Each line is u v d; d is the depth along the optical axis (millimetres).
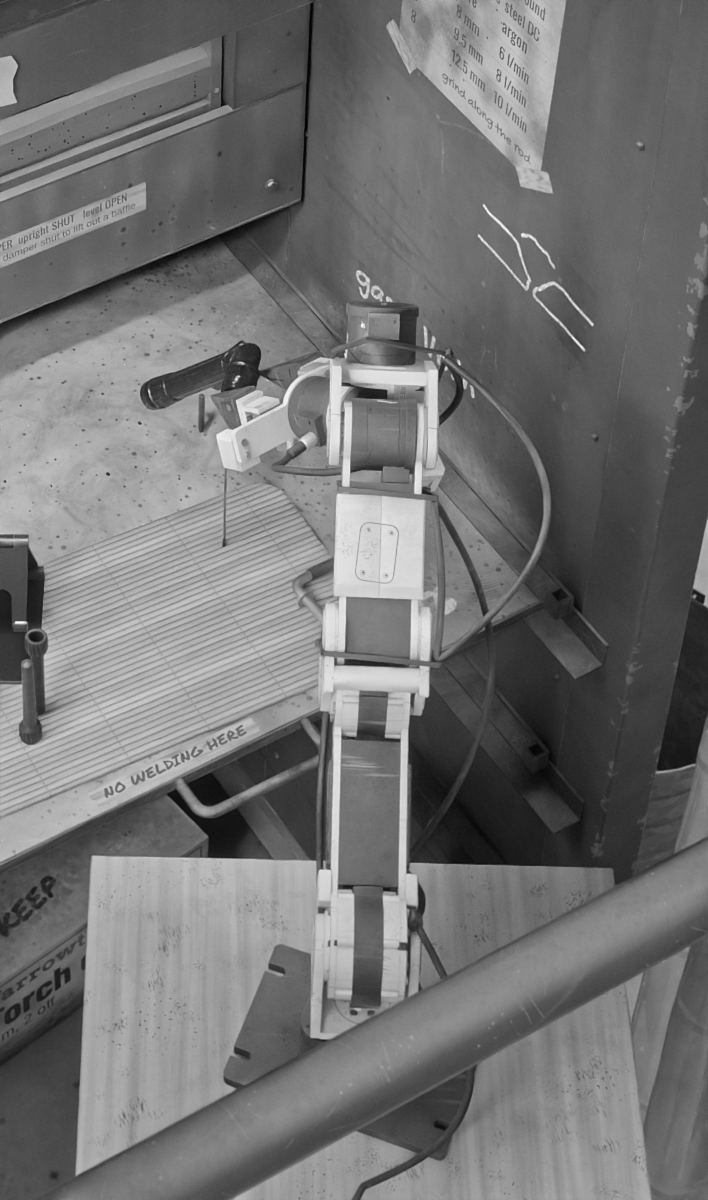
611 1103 2097
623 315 2247
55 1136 3117
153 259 2640
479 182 2383
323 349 2734
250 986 2176
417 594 2041
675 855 1089
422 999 1039
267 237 2819
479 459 2569
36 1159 3097
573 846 2672
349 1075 1014
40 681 2382
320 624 2488
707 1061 3175
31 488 2619
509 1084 2110
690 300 2142
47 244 2548
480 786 2827
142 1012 2160
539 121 2256
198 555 2550
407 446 2047
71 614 2500
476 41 2301
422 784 2906
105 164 2523
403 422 2050
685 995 3239
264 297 2805
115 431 2672
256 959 2194
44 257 2558
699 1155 3090
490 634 2143
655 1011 3224
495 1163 2063
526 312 2390
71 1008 3217
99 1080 2118
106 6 1603
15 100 1608
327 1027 2064
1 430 2675
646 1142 3102
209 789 3462
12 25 1576
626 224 2194
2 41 1577
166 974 2185
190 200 2615
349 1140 2078
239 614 2498
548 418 2422
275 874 2252
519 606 2505
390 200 2545
